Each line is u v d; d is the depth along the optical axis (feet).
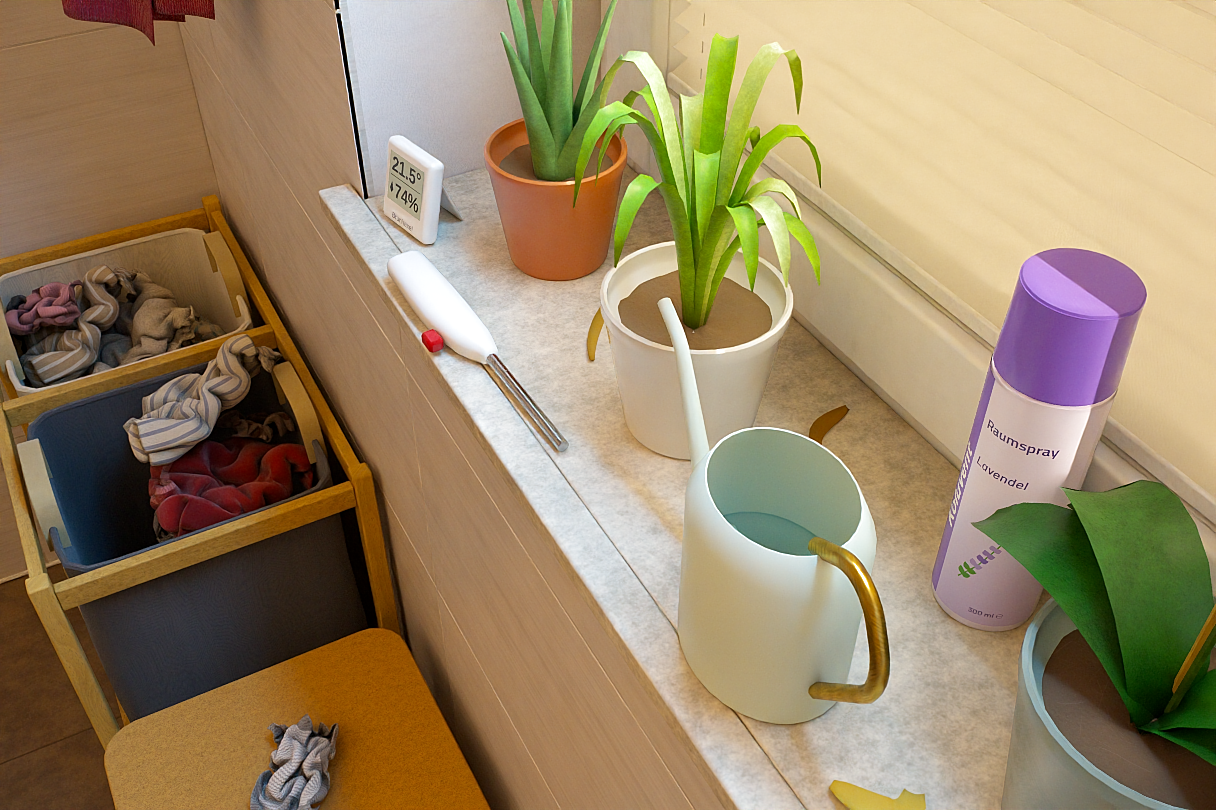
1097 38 1.839
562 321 2.839
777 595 1.793
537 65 2.673
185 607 4.390
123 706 4.609
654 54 2.957
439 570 3.962
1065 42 1.864
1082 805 1.566
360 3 2.923
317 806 3.851
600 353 2.749
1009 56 1.977
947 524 2.123
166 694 4.606
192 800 3.965
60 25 5.047
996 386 1.864
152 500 4.529
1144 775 1.552
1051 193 2.018
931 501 2.400
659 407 2.372
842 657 1.936
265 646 4.715
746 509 2.158
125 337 5.381
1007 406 1.851
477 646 3.805
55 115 5.254
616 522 2.354
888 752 1.971
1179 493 1.934
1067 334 1.722
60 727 5.883
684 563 1.995
